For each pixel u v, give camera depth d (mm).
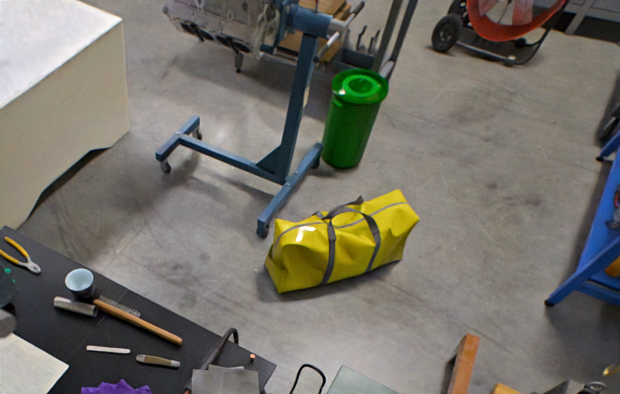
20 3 2375
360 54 2876
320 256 2069
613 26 3388
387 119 2941
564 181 2659
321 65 2941
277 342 2138
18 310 1171
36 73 2101
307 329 2174
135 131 2876
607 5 3157
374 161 2750
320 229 2032
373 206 2118
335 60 2851
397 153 2785
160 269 2344
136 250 2405
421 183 2659
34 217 2517
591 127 2879
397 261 2378
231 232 2469
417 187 2643
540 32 3378
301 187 2640
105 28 2283
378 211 2101
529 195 2609
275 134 2868
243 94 3065
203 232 2468
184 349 1118
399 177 2684
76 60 2202
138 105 3002
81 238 2444
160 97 3045
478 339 1946
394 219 2089
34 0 2391
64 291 1201
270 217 2350
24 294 1196
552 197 2600
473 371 2070
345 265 2148
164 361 1086
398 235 2112
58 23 2297
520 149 2795
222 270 2343
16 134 2122
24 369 1089
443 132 2877
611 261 2115
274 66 3219
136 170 2703
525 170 2707
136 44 3337
